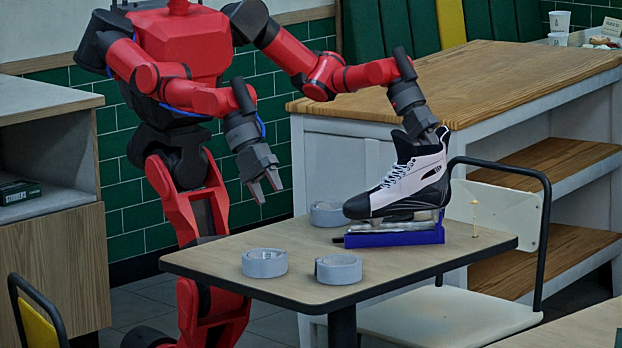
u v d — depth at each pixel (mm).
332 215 4790
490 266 6063
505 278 5930
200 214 4855
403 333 4844
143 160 4955
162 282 6861
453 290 5166
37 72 6424
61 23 6473
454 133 5324
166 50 4671
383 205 4542
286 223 4850
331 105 5586
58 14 6458
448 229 4741
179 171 4828
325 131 5594
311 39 7327
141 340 5188
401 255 4527
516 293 5774
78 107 5801
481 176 5961
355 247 4599
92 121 5900
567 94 5919
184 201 4794
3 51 6322
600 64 6073
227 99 4273
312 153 5647
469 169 6010
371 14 7393
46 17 6424
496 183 5866
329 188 5639
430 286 5204
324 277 4316
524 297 5819
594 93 6348
